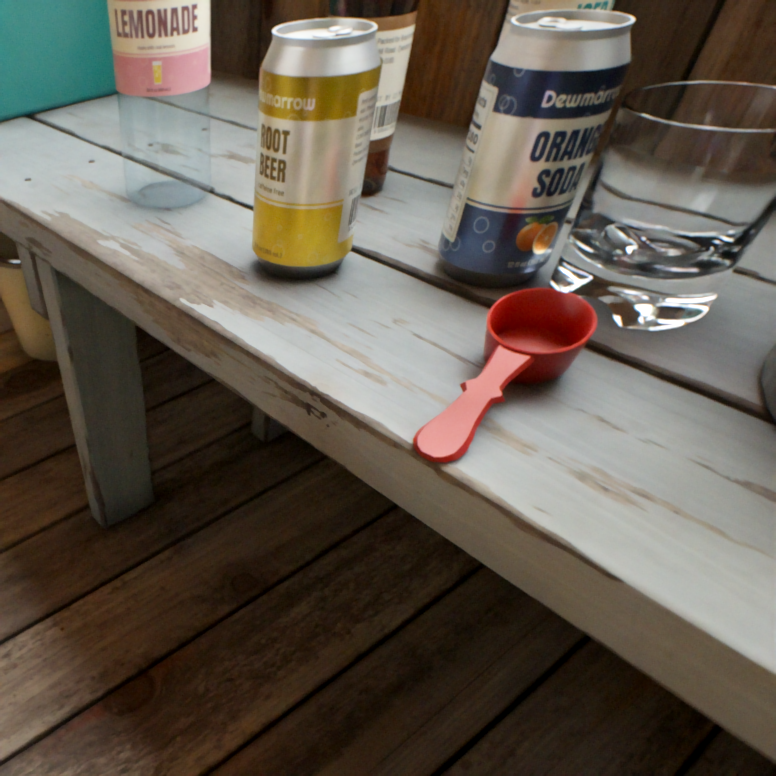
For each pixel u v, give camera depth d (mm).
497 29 590
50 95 703
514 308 310
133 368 692
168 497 873
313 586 751
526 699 636
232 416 992
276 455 920
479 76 621
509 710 661
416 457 276
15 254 1132
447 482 267
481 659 670
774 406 271
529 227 337
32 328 1081
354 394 307
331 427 313
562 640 680
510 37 301
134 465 791
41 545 824
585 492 252
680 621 212
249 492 870
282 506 847
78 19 672
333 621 715
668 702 625
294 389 323
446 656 675
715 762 582
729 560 224
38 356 1136
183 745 625
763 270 365
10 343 1191
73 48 687
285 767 604
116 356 667
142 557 799
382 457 293
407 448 279
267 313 367
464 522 270
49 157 597
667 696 629
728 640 203
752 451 262
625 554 229
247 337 350
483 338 334
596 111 299
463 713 630
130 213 487
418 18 642
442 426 274
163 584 767
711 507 242
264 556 788
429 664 670
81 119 682
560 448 271
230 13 831
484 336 336
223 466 910
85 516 857
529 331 316
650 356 314
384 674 665
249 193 501
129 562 795
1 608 757
